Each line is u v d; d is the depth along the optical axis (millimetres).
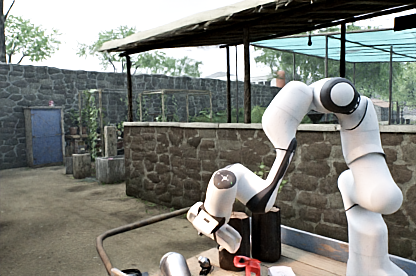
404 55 12529
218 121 13098
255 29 5346
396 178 2806
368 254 1094
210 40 5839
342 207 3128
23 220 4602
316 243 1449
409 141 2728
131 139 5539
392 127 2787
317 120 5637
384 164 1073
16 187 6683
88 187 6470
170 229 4064
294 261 1388
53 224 4394
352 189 1113
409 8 4895
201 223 1066
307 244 1479
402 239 2810
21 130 9124
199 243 3615
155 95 12046
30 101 9267
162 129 4946
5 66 8849
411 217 2753
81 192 6088
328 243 1412
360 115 1070
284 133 1056
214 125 4179
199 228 1061
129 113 5644
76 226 4280
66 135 9694
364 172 1063
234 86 14928
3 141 8861
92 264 3196
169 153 4864
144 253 3396
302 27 6304
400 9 4966
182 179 4697
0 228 4315
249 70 3898
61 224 4384
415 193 2717
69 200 5559
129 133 5584
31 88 9279
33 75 9289
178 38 4812
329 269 1318
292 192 3479
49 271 3103
